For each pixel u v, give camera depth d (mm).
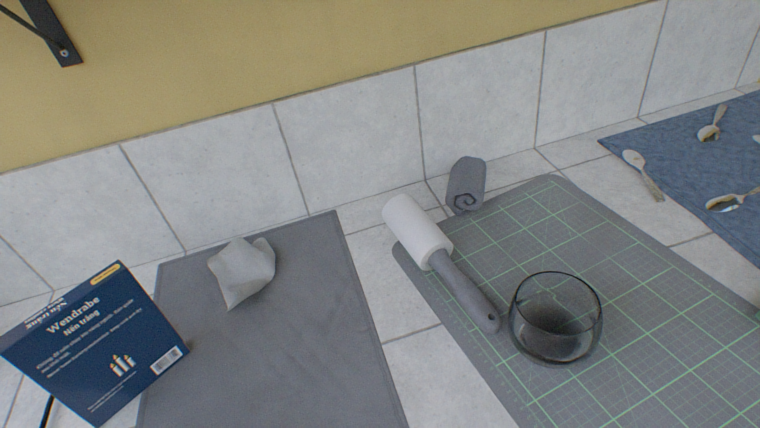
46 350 424
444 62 625
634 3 663
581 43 667
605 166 705
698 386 436
